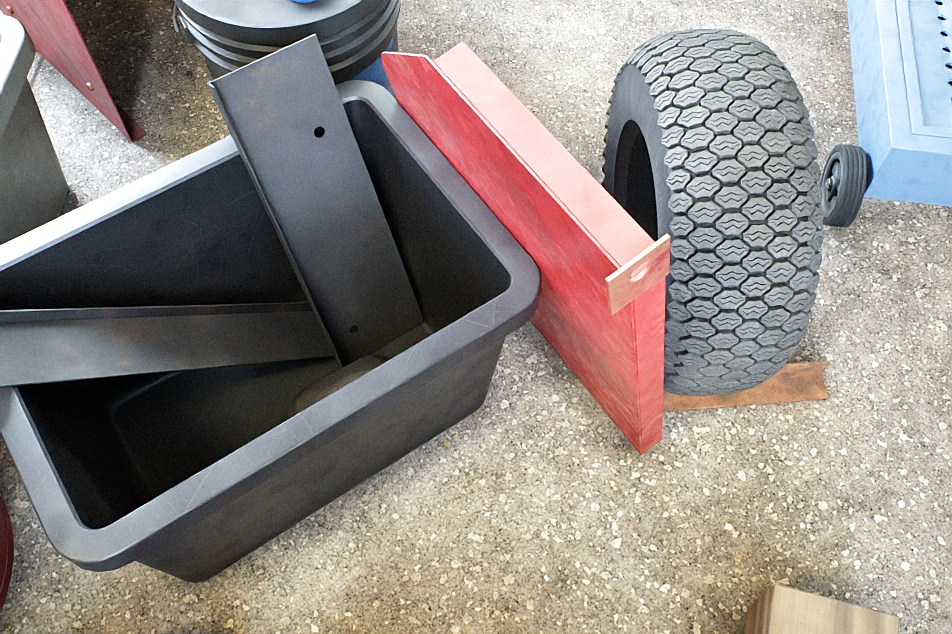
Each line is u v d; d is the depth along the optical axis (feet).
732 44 3.288
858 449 4.041
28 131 4.203
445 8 5.455
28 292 3.440
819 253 3.156
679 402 4.140
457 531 3.851
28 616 3.669
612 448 4.041
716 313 3.145
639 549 3.814
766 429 4.089
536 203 2.707
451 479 3.967
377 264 4.066
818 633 3.259
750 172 3.023
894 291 4.458
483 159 2.963
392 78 3.463
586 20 5.406
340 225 3.891
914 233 4.633
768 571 3.769
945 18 4.598
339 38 3.770
